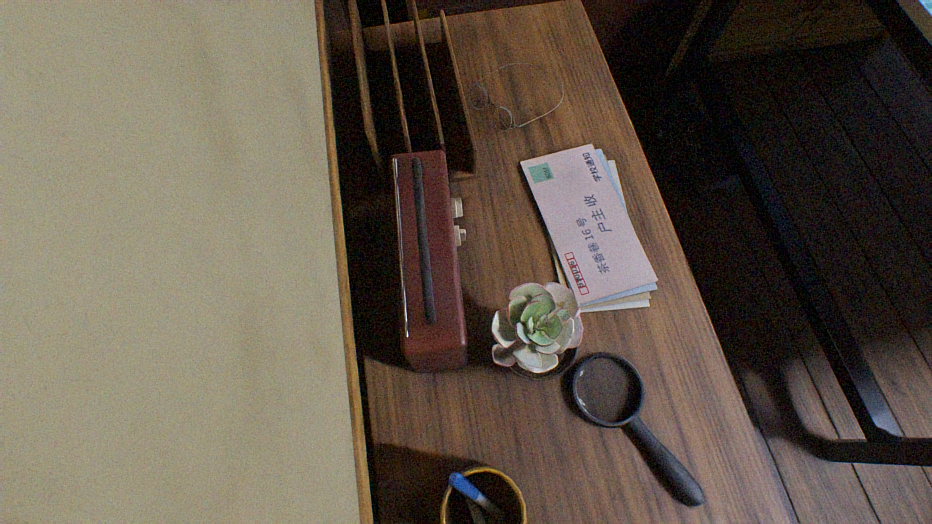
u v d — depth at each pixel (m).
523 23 0.796
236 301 0.208
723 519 0.509
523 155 0.691
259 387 0.216
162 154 0.168
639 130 1.621
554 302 0.469
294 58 0.407
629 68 1.750
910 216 1.547
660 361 0.575
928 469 1.253
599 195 0.655
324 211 0.422
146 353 0.140
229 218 0.216
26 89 0.113
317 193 0.406
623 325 0.592
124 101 0.151
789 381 1.342
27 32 0.117
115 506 0.118
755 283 1.457
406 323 0.454
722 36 1.637
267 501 0.204
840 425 1.295
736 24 1.595
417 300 0.471
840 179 1.603
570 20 0.799
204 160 0.201
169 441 0.144
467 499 0.472
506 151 0.694
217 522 0.162
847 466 1.256
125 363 0.131
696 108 1.651
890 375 1.348
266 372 0.228
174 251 0.165
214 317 0.186
